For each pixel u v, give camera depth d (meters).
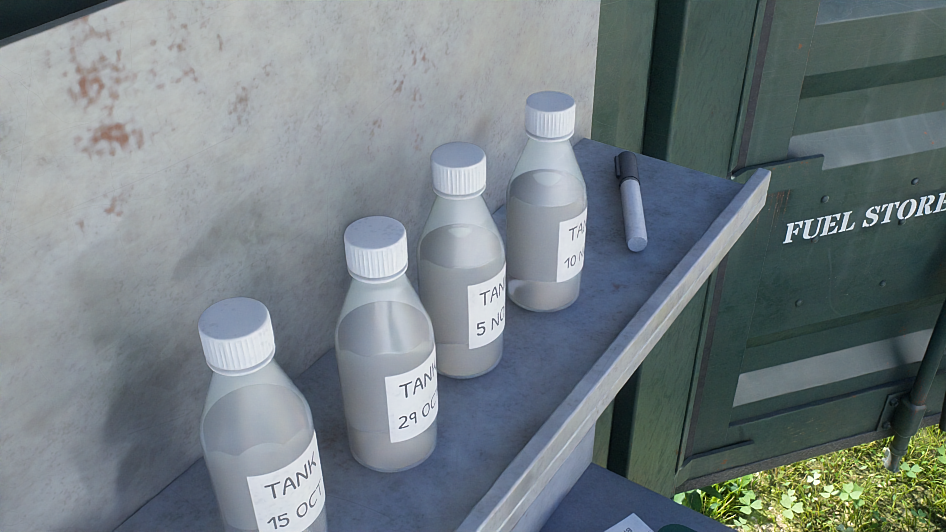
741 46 1.328
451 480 0.544
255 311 0.426
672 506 1.084
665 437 1.734
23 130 0.393
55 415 0.458
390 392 0.507
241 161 0.508
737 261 1.698
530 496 0.541
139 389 0.500
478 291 0.569
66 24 0.394
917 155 1.701
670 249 0.731
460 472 0.549
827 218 1.721
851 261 1.813
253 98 0.500
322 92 0.546
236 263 0.532
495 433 0.574
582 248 0.651
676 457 1.874
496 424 0.580
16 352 0.427
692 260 0.685
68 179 0.419
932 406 2.175
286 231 0.560
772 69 1.474
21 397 0.437
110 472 0.502
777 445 2.074
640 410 1.520
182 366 0.522
